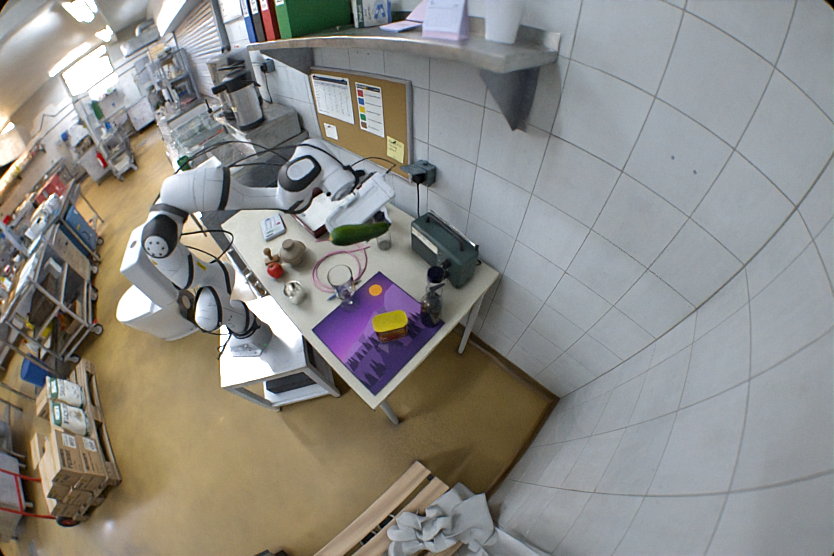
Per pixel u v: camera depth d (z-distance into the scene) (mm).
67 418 811
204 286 750
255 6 575
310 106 1246
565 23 386
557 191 702
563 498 583
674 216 483
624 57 356
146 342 1598
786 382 153
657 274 601
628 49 338
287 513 1086
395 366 834
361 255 1081
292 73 1144
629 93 401
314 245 1115
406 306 951
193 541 870
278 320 1137
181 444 1219
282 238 1143
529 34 451
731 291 403
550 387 1372
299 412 1421
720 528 127
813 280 148
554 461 839
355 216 716
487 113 690
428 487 873
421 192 1129
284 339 1088
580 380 1142
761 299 283
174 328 1535
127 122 4558
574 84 476
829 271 113
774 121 182
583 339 978
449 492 854
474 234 1072
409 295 975
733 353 315
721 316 410
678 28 234
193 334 1666
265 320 1135
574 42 406
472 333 1608
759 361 232
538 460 985
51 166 2968
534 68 504
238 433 1317
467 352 1634
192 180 508
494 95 485
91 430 992
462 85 676
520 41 465
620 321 791
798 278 187
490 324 1412
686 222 465
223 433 1304
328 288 997
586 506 463
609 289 760
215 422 1336
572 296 897
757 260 330
